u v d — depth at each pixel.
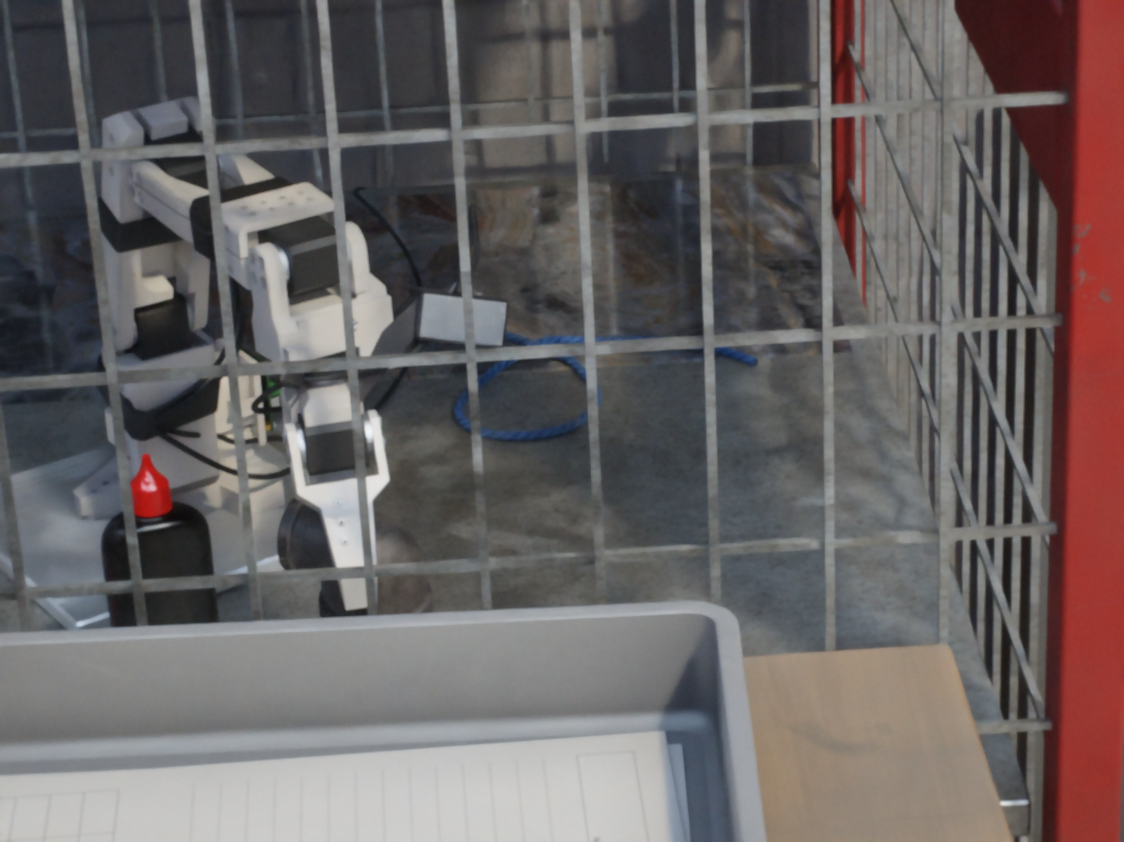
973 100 1.290
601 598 1.378
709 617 1.124
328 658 1.133
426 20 2.231
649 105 2.268
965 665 1.572
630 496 1.753
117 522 1.534
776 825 1.090
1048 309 2.189
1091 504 1.359
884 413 1.833
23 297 2.037
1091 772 1.419
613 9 2.235
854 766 1.122
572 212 2.126
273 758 1.137
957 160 1.725
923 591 1.641
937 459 1.861
